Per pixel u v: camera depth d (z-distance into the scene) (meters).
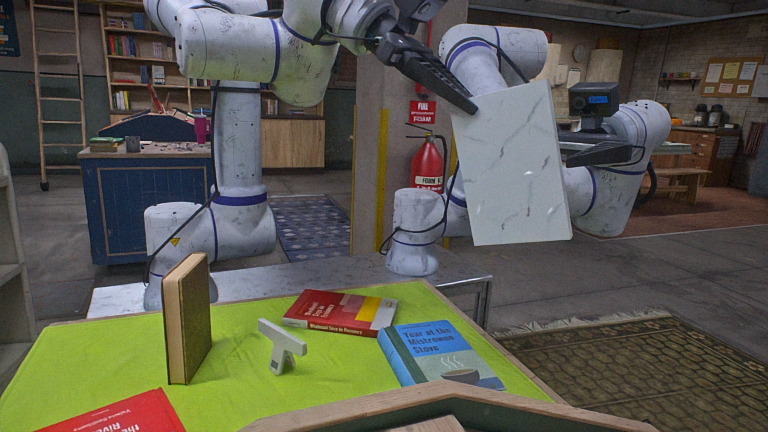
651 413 1.954
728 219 5.358
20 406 0.656
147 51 6.000
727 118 7.540
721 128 7.296
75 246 3.528
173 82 6.199
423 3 0.603
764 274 3.659
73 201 4.766
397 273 1.619
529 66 1.251
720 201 6.337
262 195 1.327
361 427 0.390
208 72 0.691
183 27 0.651
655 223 5.024
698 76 7.942
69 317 2.500
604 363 2.301
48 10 5.542
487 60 1.126
